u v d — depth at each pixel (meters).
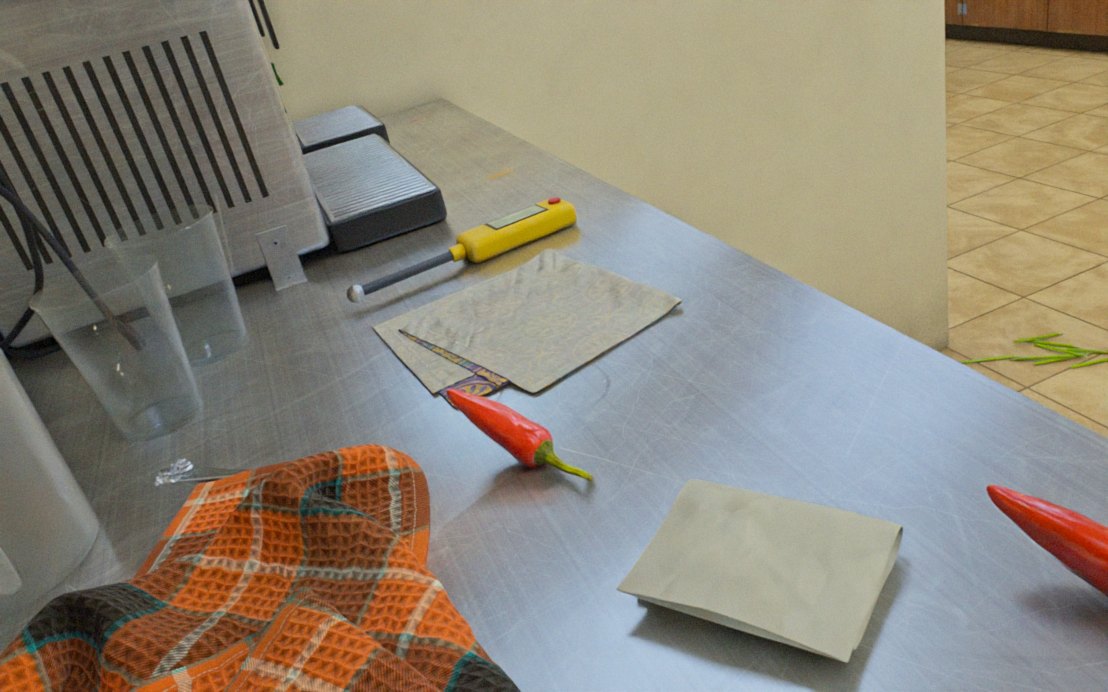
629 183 1.688
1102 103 3.413
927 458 0.432
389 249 0.872
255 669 0.378
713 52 1.653
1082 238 2.500
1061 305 2.218
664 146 1.686
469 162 1.097
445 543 0.453
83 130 0.754
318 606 0.395
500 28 1.493
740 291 0.632
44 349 0.811
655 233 0.762
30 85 0.728
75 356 0.796
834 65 1.760
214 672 0.395
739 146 1.747
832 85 1.775
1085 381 1.930
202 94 0.778
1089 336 2.075
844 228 1.917
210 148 0.796
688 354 0.569
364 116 1.304
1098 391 1.891
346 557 0.435
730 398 0.514
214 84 0.778
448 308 0.701
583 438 0.510
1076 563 0.332
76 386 0.735
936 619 0.347
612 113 1.623
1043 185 2.867
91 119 0.753
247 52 0.779
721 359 0.555
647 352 0.583
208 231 0.821
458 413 0.565
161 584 0.449
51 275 0.786
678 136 1.690
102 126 0.758
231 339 0.754
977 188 2.957
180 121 0.779
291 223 0.846
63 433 0.661
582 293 0.674
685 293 0.648
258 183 0.822
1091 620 0.332
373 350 0.675
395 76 1.459
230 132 0.797
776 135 1.769
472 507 0.474
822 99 1.778
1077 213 2.642
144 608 0.428
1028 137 3.264
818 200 1.865
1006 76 3.970
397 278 0.765
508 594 0.410
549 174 0.981
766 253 1.865
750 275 0.651
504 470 0.498
